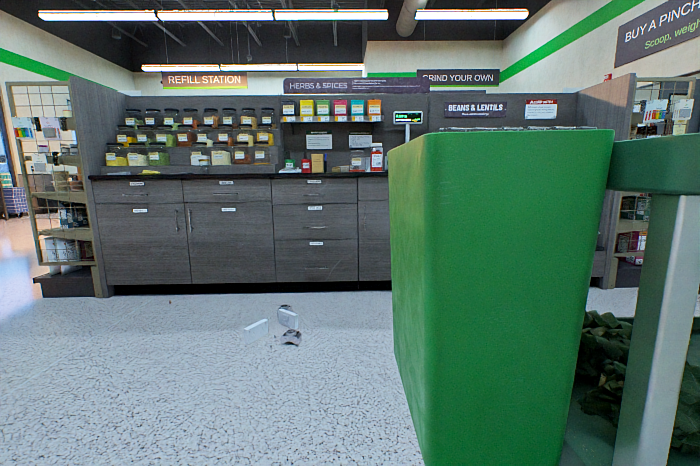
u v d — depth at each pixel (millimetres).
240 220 2365
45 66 8108
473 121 2757
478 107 2730
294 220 2373
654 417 333
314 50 11478
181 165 2387
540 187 342
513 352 381
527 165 337
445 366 383
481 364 383
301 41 11419
